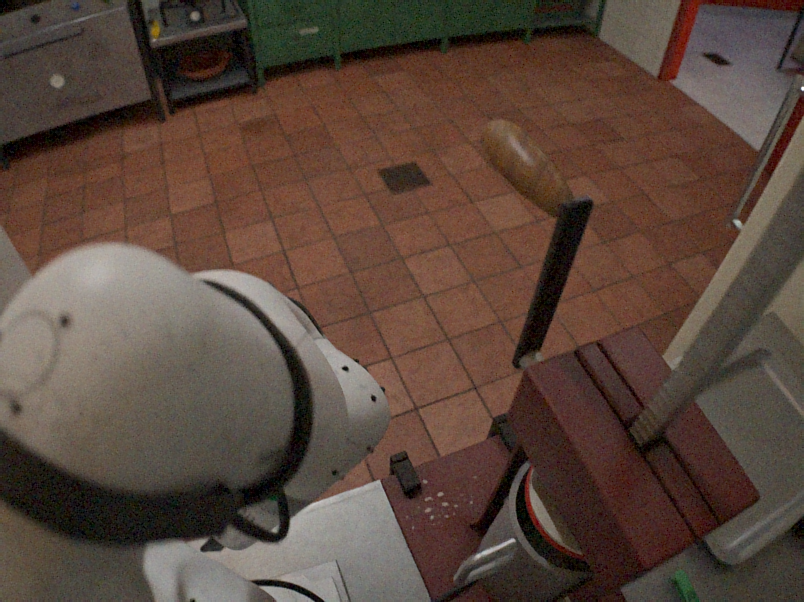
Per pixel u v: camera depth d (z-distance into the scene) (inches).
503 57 128.10
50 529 4.30
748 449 25.83
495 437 26.47
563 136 105.36
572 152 101.79
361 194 92.38
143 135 105.63
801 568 21.49
